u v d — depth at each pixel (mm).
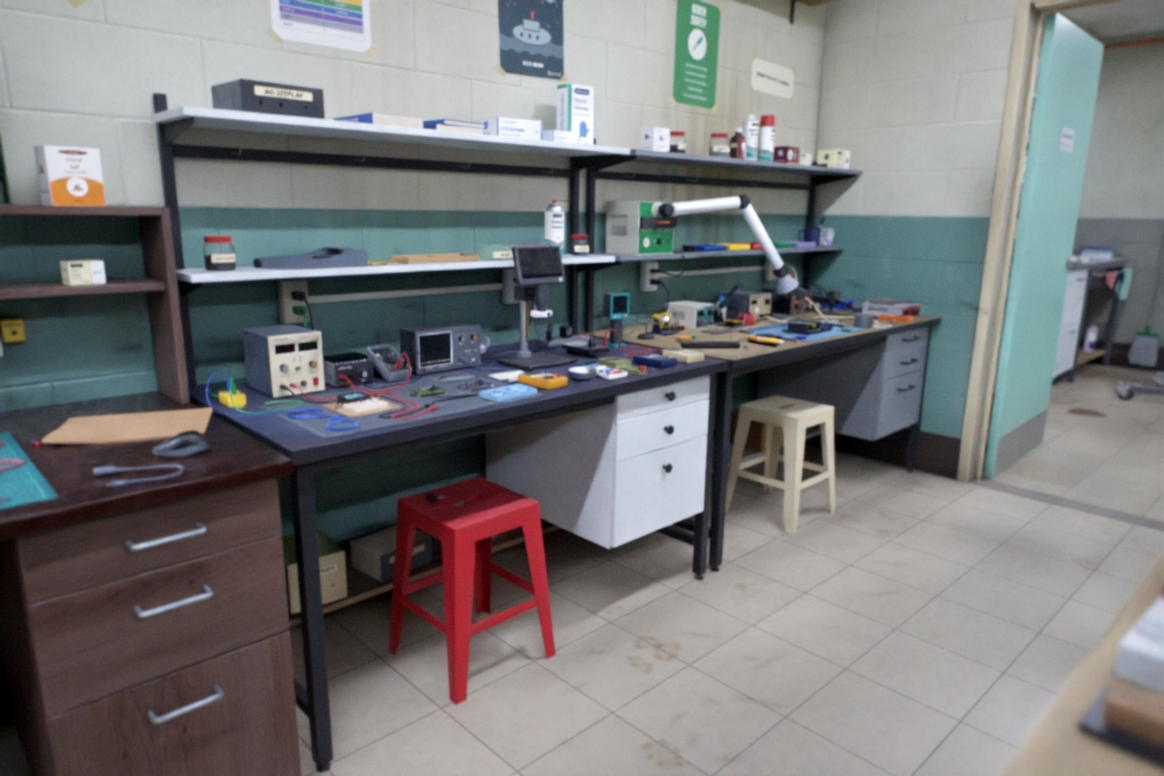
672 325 2972
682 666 2079
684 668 2070
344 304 2238
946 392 3547
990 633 2263
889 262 3650
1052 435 4326
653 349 2588
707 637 2223
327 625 2262
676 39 3007
